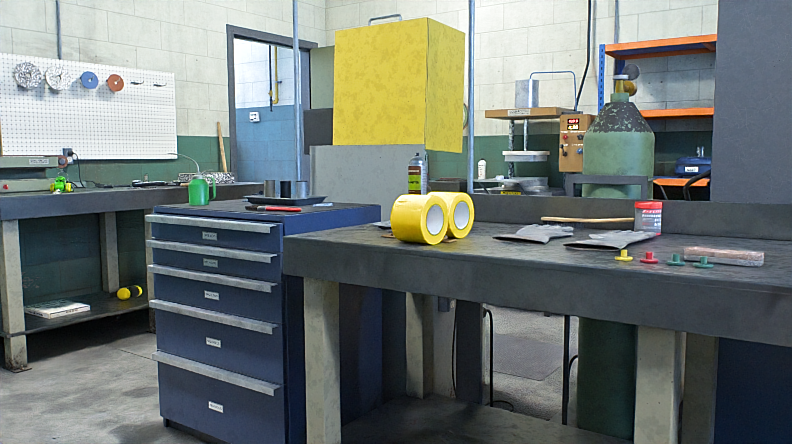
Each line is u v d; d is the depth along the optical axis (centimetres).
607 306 133.5
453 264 154.3
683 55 420.7
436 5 524.8
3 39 368.1
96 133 415.2
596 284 134.5
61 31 395.2
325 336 186.6
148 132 446.4
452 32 265.0
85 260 416.3
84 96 407.2
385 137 262.7
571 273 137.4
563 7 464.2
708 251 137.7
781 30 174.7
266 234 210.4
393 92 259.6
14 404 280.5
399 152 254.2
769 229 173.6
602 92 407.8
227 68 503.5
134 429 254.8
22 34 376.5
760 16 177.3
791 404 182.7
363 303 244.7
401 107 257.6
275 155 646.9
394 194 257.4
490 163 508.9
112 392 294.9
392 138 260.7
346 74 273.4
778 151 177.6
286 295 210.1
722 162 186.0
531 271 142.7
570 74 465.5
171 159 465.9
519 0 483.1
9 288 319.8
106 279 419.4
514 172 497.7
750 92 180.3
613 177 204.6
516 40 487.3
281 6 547.5
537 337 381.5
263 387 212.7
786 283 115.5
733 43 181.7
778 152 177.6
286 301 210.4
